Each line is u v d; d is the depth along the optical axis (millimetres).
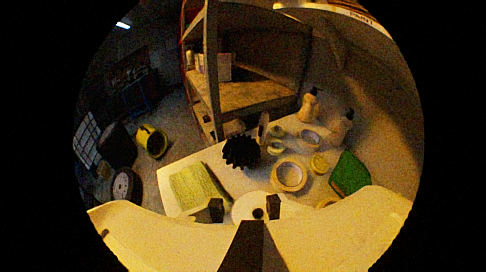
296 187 277
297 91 537
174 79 2804
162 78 2516
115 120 843
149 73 1746
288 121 499
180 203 226
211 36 195
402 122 110
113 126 801
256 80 644
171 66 2451
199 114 1056
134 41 978
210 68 262
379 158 254
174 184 258
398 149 146
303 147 396
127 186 750
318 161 338
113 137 718
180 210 234
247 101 458
